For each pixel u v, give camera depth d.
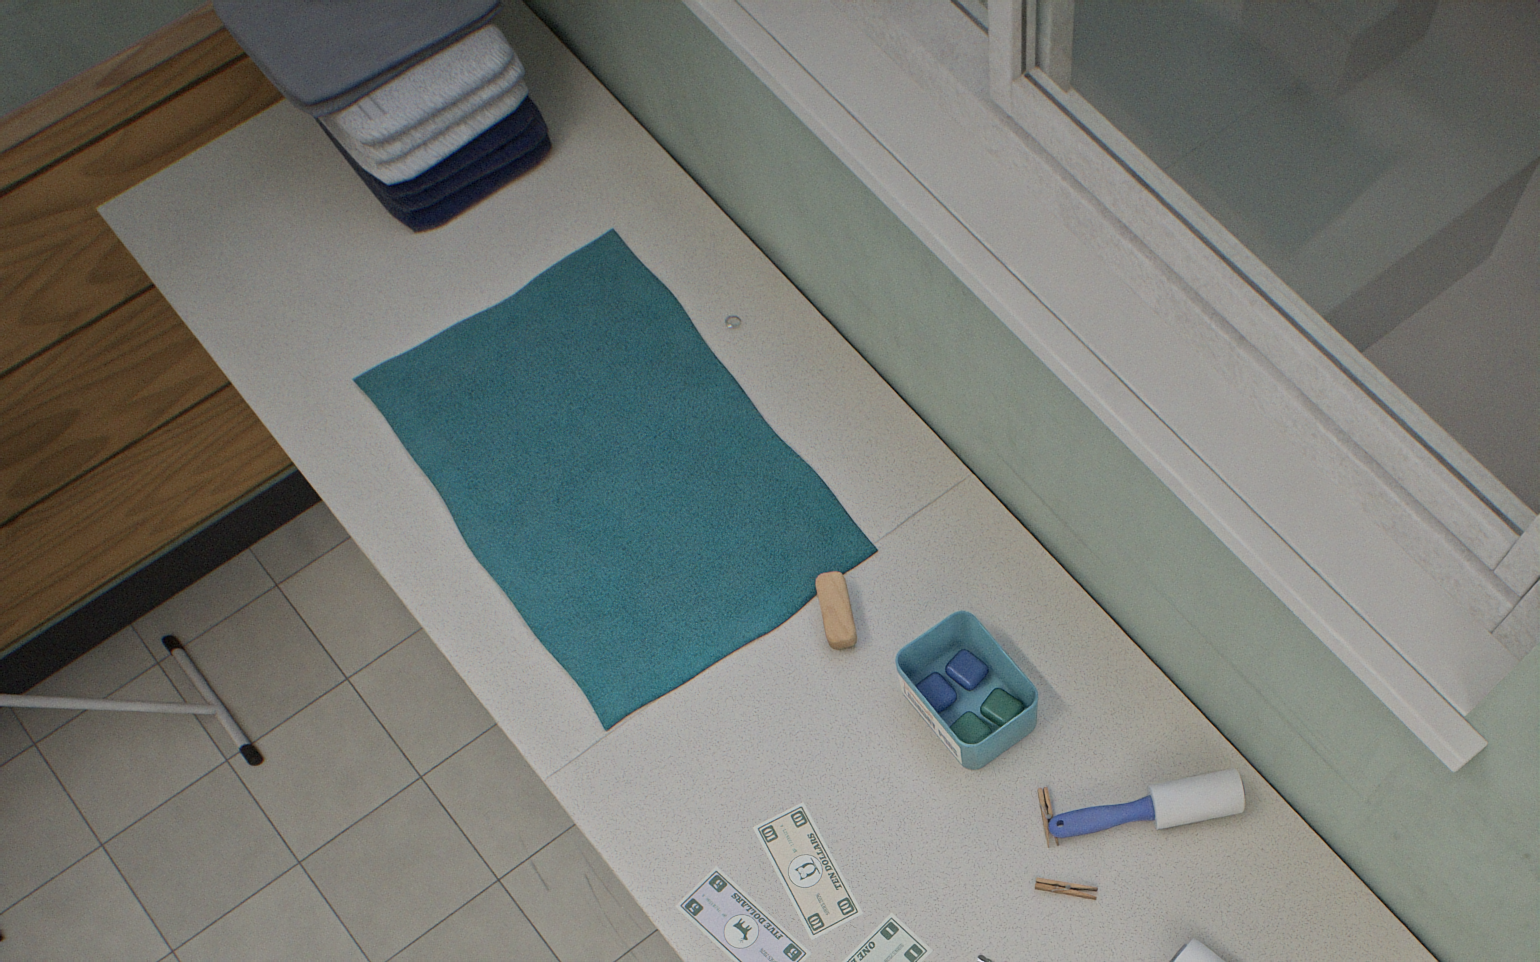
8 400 1.718
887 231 1.026
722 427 1.230
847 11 0.953
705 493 1.210
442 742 2.092
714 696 1.155
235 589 2.173
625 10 1.175
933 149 0.923
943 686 1.130
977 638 1.133
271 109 1.347
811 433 1.232
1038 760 1.136
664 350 1.255
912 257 1.020
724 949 1.088
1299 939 1.089
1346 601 0.824
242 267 1.290
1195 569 0.977
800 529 1.198
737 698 1.154
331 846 2.042
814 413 1.239
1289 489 0.842
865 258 1.102
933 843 1.114
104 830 2.051
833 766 1.135
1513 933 0.949
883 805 1.124
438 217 1.290
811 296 1.286
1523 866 0.867
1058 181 0.873
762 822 1.120
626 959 1.988
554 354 1.255
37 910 2.014
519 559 1.190
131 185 1.608
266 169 1.325
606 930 2.001
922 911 1.097
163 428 1.906
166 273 1.288
